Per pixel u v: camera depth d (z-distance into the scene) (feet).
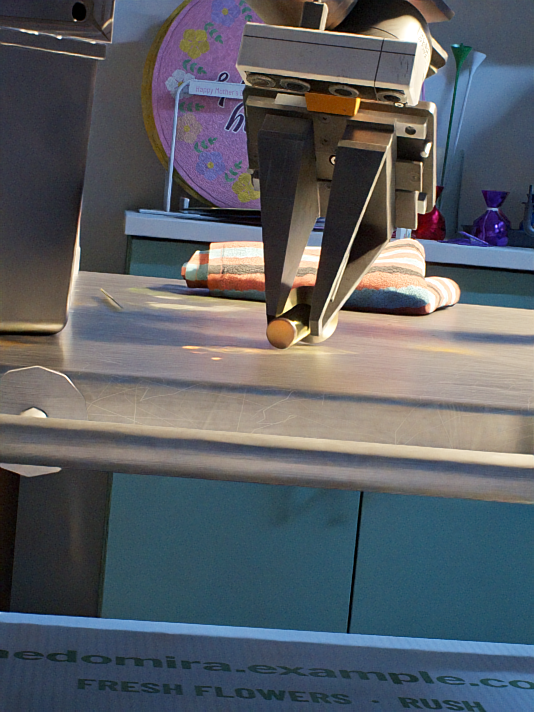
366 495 8.992
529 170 10.628
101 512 10.628
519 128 10.593
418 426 2.193
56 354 2.321
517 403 2.239
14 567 10.618
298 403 2.175
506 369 2.717
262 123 2.829
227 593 8.985
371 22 2.960
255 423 2.173
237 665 4.073
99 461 1.970
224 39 9.652
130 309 3.251
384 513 9.012
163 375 2.187
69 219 2.549
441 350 2.966
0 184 2.454
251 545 8.967
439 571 9.074
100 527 10.638
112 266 10.464
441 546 9.060
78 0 2.497
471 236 9.007
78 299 3.388
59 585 10.656
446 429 2.196
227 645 4.243
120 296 3.586
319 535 8.994
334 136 2.807
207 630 4.369
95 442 1.965
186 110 9.678
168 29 9.896
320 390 2.187
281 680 3.981
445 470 2.005
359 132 2.759
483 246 9.030
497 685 4.106
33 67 2.462
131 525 8.898
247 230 8.708
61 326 2.574
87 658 4.016
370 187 2.716
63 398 2.137
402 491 2.016
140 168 10.413
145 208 10.284
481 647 4.451
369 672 4.117
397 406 2.187
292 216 2.747
